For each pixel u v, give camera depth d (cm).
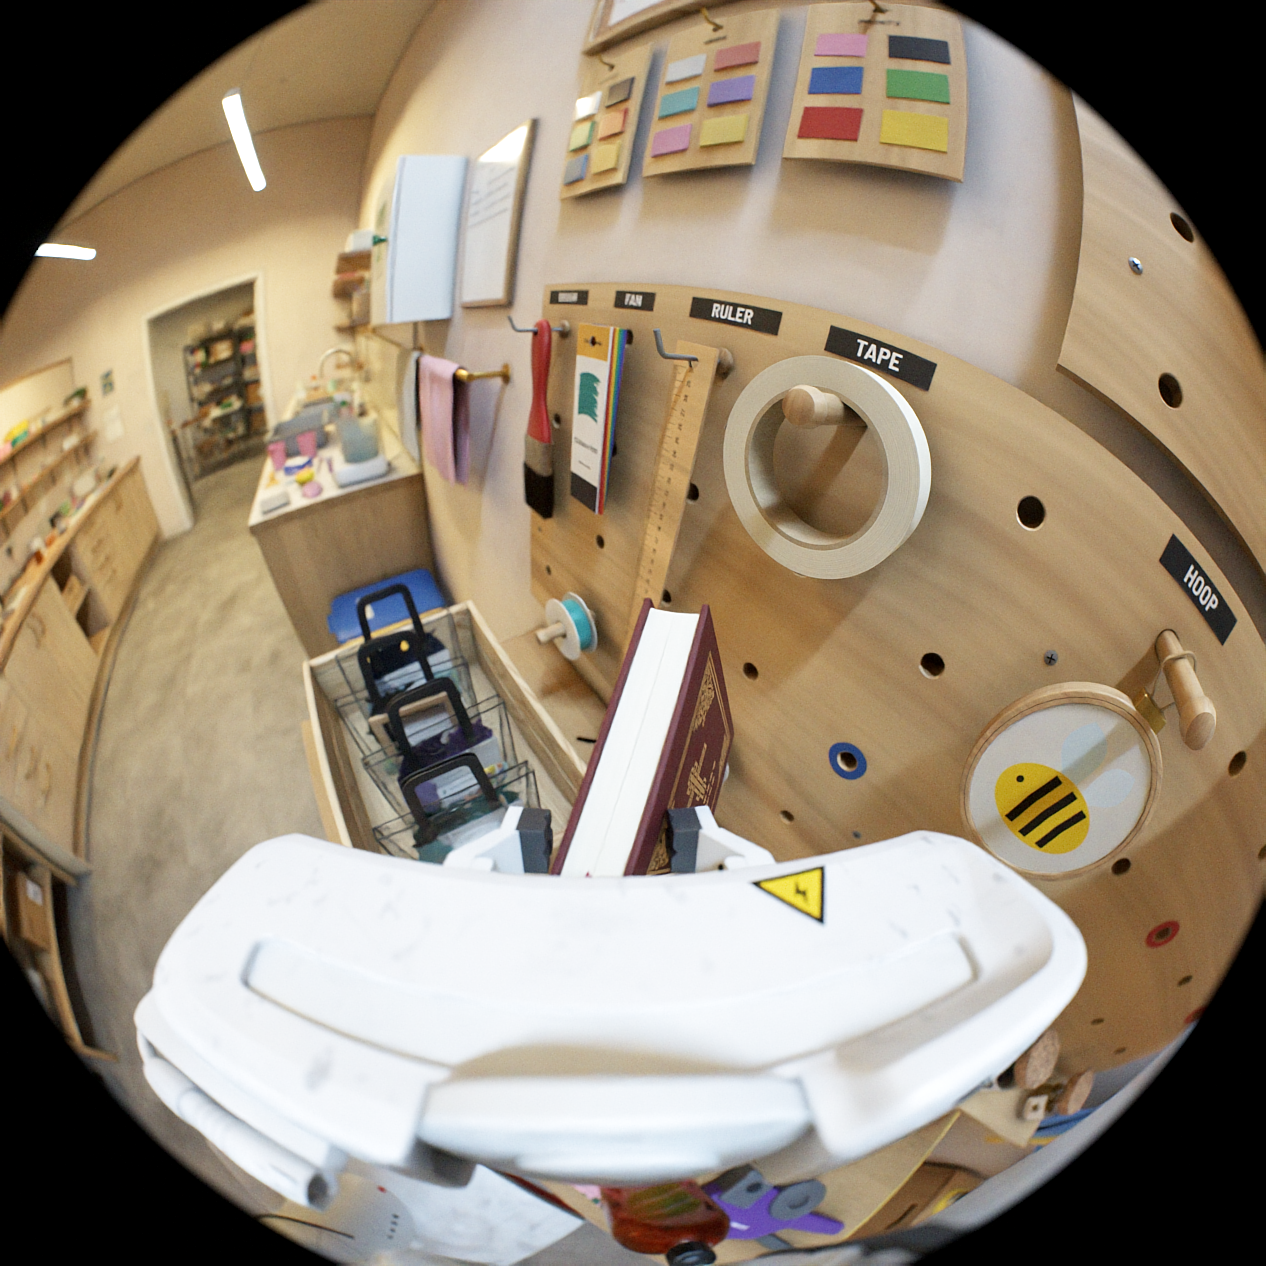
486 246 43.5
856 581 21.7
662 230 24.4
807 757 29.0
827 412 14.3
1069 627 11.7
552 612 47.5
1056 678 12.7
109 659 110.9
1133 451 7.5
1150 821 6.8
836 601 23.2
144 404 131.6
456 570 117.0
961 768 18.4
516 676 47.5
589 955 5.9
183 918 58.6
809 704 27.4
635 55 11.2
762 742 32.6
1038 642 13.3
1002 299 10.2
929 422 14.9
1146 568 7.3
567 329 33.4
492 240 41.7
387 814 42.5
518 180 31.9
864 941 5.5
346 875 7.0
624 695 14.4
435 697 42.0
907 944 5.1
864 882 7.2
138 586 160.4
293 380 230.6
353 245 87.8
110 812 64.5
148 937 42.5
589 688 64.3
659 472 28.0
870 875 7.4
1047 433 10.1
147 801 80.6
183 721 114.6
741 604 29.8
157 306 90.6
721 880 8.1
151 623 145.5
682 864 11.9
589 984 5.2
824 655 25.2
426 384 64.6
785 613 26.8
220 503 260.8
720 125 13.6
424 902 6.8
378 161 95.1
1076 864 9.6
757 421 18.8
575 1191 12.0
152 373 123.2
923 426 15.2
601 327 25.7
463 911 6.7
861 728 24.2
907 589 19.1
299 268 168.3
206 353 287.8
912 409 14.0
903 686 20.9
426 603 124.0
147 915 48.6
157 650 134.5
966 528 15.3
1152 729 6.4
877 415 13.8
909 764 21.6
